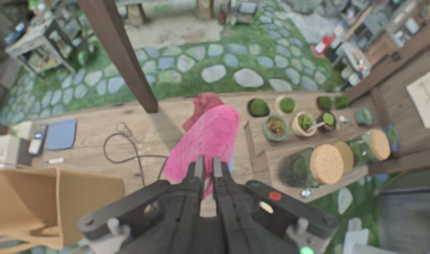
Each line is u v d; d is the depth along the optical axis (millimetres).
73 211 232
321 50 2017
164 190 84
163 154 567
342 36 2583
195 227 59
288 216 66
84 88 1560
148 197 76
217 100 667
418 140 361
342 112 614
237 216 59
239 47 1966
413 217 774
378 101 555
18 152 396
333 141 458
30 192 269
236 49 1944
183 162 178
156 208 92
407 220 833
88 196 299
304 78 1880
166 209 87
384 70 479
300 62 1993
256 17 2324
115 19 237
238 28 2134
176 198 71
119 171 525
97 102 1508
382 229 1122
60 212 195
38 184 309
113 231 53
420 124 351
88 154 531
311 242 51
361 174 593
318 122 532
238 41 2014
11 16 1198
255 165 531
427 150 301
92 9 188
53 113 1399
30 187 274
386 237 1032
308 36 2312
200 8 1915
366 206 1287
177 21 2109
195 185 90
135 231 67
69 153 520
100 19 212
